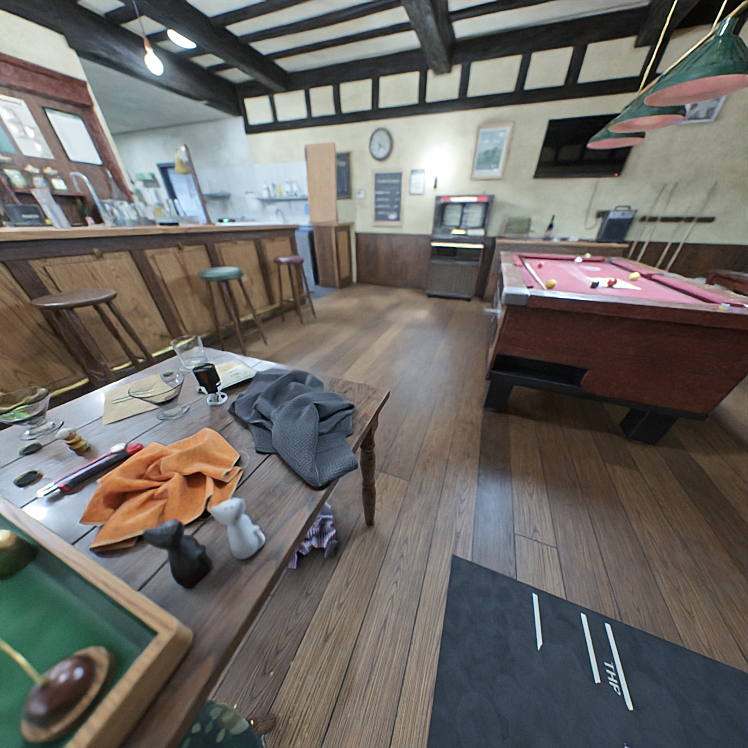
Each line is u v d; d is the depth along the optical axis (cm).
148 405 67.2
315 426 55.2
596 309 117.9
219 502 44.7
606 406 183.7
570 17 269.9
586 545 105.3
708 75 95.3
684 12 219.2
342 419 61.3
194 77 358.5
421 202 403.6
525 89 305.5
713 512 117.8
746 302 115.5
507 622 84.6
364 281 505.7
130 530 39.1
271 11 262.9
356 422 63.0
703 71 95.8
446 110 338.7
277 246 315.1
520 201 360.3
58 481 46.7
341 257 457.8
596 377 136.2
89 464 49.8
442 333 296.0
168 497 44.4
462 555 101.6
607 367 131.8
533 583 94.1
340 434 58.3
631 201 322.1
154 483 45.3
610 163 305.0
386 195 415.5
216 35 286.2
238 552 36.4
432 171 378.5
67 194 264.6
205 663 28.9
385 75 342.4
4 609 31.3
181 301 226.3
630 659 77.8
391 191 410.1
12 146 239.4
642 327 118.0
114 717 23.1
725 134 272.7
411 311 363.7
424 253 440.6
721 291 133.0
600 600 90.1
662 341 118.0
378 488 126.3
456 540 106.3
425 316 346.1
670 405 130.4
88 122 278.9
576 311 121.2
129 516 41.0
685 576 96.5
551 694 71.9
